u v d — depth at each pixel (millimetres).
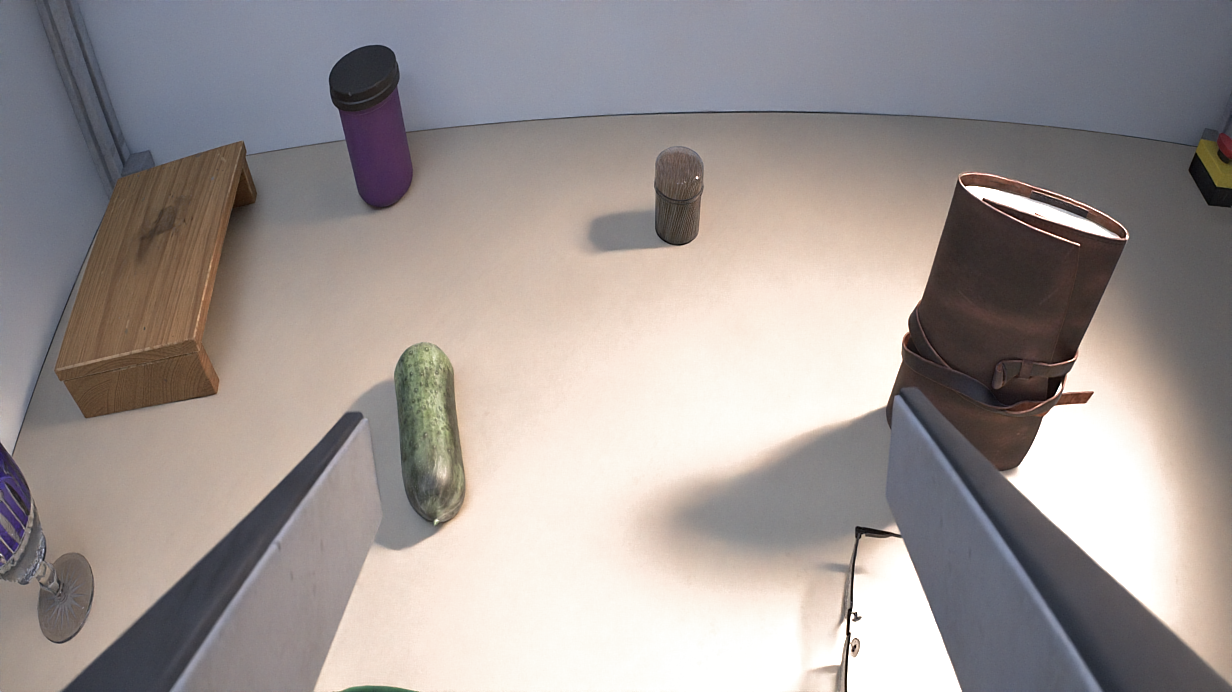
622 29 836
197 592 75
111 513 618
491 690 543
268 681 81
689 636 564
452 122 906
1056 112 903
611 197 831
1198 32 789
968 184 509
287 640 88
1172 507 591
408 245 799
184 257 704
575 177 850
